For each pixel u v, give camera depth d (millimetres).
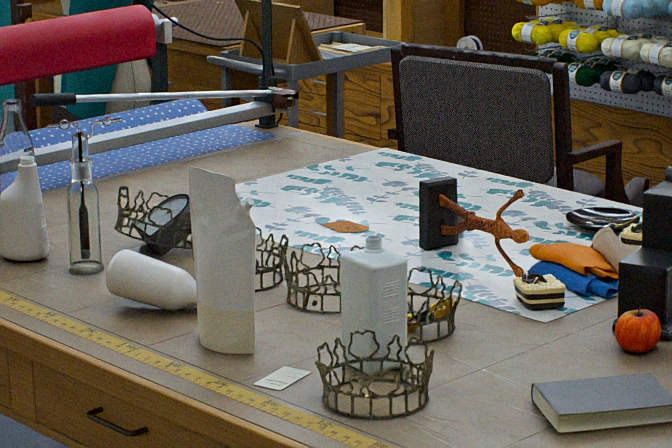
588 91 6919
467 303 3080
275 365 2798
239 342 2843
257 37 5382
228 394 2679
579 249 3181
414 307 3063
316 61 5212
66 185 3863
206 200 2843
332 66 5262
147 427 2841
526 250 3372
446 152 5279
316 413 2606
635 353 2833
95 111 5250
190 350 2865
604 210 3584
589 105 6913
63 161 4062
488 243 3417
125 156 4103
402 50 5260
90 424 2962
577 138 6992
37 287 3180
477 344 2883
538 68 5038
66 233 3508
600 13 6794
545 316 3007
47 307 3073
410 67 5230
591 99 6917
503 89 5091
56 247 3417
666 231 2963
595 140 6928
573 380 2642
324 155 4098
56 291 3158
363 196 3750
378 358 2719
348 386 2710
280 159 4066
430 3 7824
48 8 6126
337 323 2987
